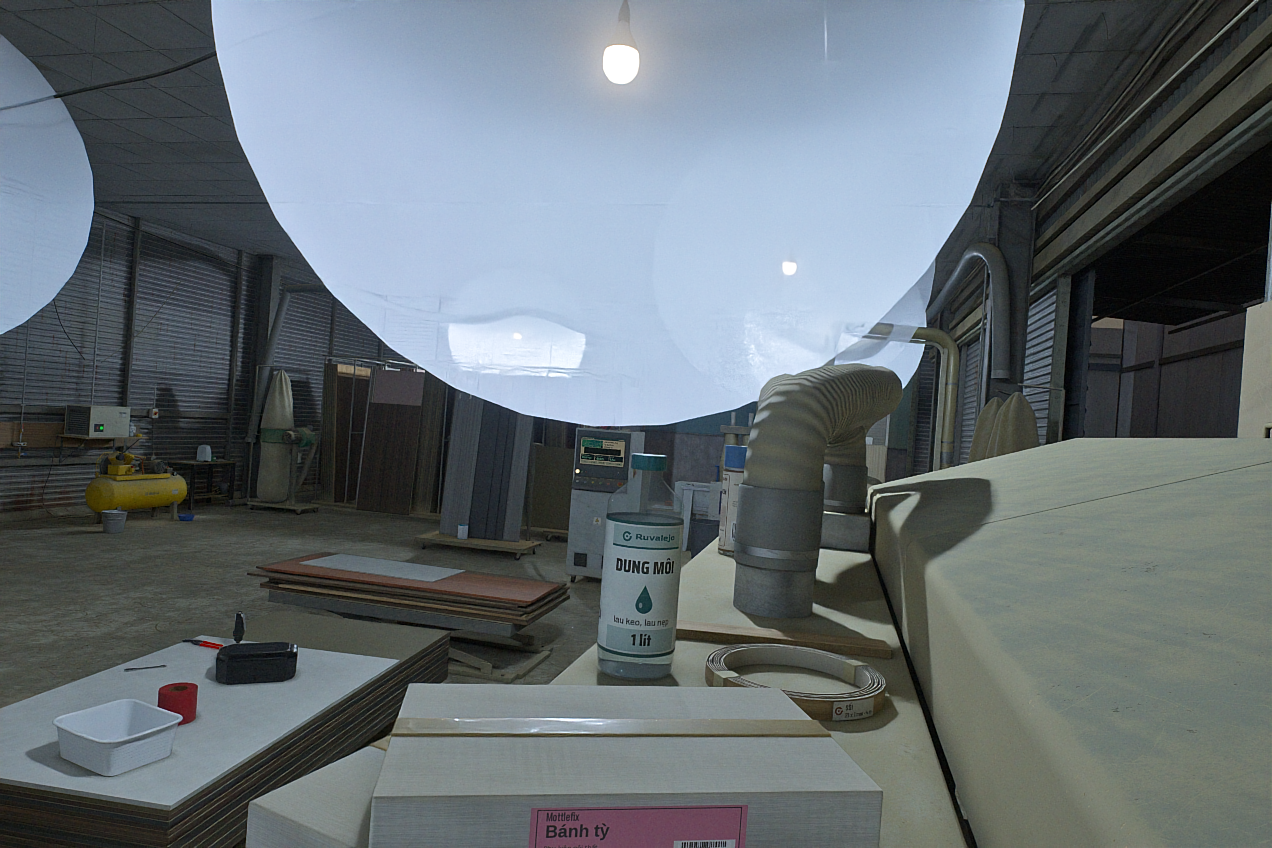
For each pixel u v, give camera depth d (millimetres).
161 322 12104
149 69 6147
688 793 399
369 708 4046
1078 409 6893
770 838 405
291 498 12541
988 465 2096
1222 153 4063
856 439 1927
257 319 13956
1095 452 1736
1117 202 5054
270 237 12296
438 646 4886
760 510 1158
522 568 9416
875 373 1442
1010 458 2142
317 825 419
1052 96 5485
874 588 1434
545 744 442
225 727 3318
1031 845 419
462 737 442
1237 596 542
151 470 10812
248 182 9205
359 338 17164
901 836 539
